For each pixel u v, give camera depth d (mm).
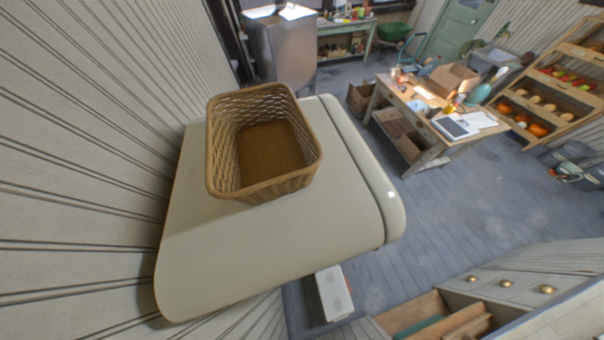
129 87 431
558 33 2030
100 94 353
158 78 555
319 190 405
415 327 1215
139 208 372
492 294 1022
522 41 2321
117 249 310
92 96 336
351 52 3747
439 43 3394
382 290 1442
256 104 493
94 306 259
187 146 497
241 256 330
